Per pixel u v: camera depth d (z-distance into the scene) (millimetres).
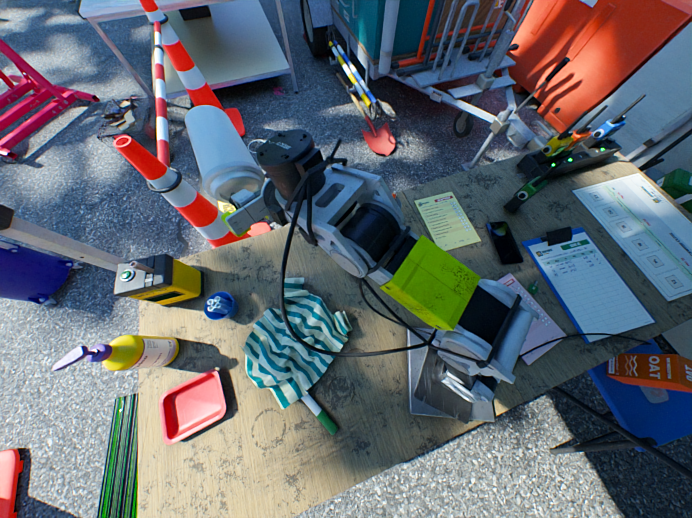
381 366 556
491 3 1567
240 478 470
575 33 1749
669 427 760
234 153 319
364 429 504
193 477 471
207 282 643
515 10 1359
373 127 1934
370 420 511
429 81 1581
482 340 197
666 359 687
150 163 741
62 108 1983
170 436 486
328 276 651
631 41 1513
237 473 474
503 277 646
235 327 593
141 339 477
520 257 665
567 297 620
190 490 463
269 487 464
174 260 543
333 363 558
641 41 1476
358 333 587
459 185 786
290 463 480
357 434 500
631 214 734
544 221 726
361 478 470
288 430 503
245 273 654
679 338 1177
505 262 659
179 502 455
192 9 2300
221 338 582
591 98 1755
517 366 555
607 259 668
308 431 503
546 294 629
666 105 1457
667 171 1417
